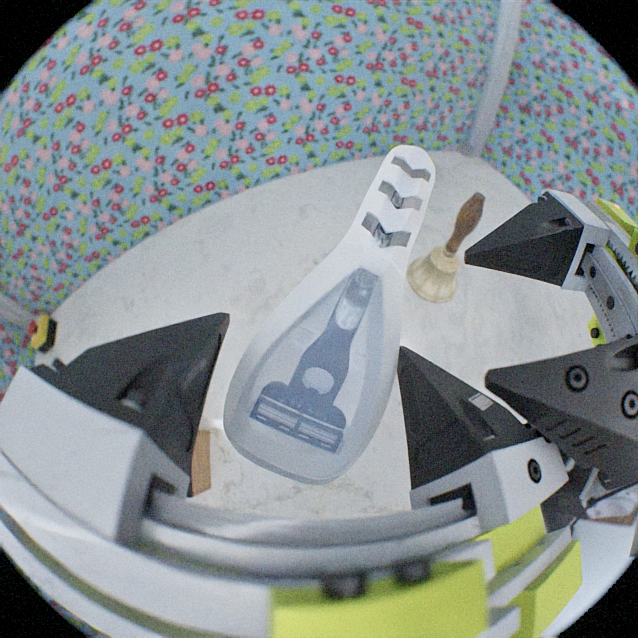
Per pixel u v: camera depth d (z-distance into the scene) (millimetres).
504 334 281
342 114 345
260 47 176
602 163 148
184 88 191
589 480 106
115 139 195
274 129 332
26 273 221
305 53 207
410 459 72
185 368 50
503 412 62
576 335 267
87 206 251
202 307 320
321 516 206
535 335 276
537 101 207
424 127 415
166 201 357
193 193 375
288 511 209
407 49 215
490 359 268
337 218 378
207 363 68
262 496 217
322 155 424
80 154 168
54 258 266
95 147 180
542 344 268
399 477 220
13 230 138
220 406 263
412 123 399
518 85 218
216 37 132
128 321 319
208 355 68
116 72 96
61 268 296
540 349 266
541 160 315
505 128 355
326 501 214
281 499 216
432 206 390
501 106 314
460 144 481
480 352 273
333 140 397
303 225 375
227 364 285
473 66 237
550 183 328
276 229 374
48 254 247
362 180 426
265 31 150
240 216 396
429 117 388
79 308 343
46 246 232
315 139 383
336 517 205
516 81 213
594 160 165
